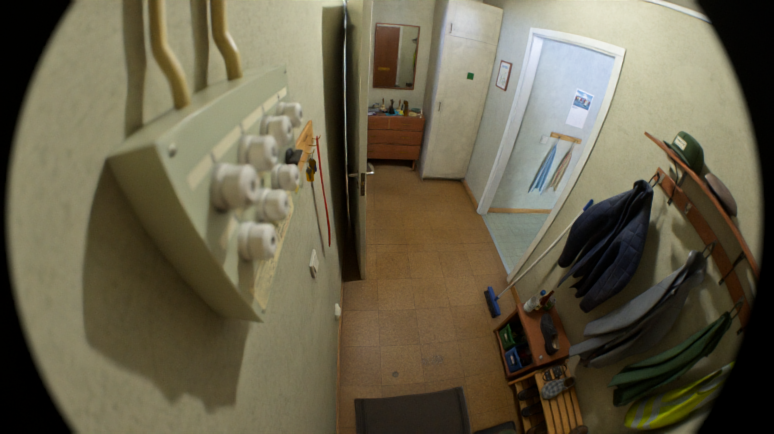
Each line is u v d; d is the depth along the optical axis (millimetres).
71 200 61
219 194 168
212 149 162
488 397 1302
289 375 504
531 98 1829
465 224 2620
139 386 94
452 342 1639
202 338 213
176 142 117
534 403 1141
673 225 537
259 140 214
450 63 2146
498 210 2783
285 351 504
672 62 345
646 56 498
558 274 1396
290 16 429
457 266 2186
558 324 1261
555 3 1007
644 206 638
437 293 1964
